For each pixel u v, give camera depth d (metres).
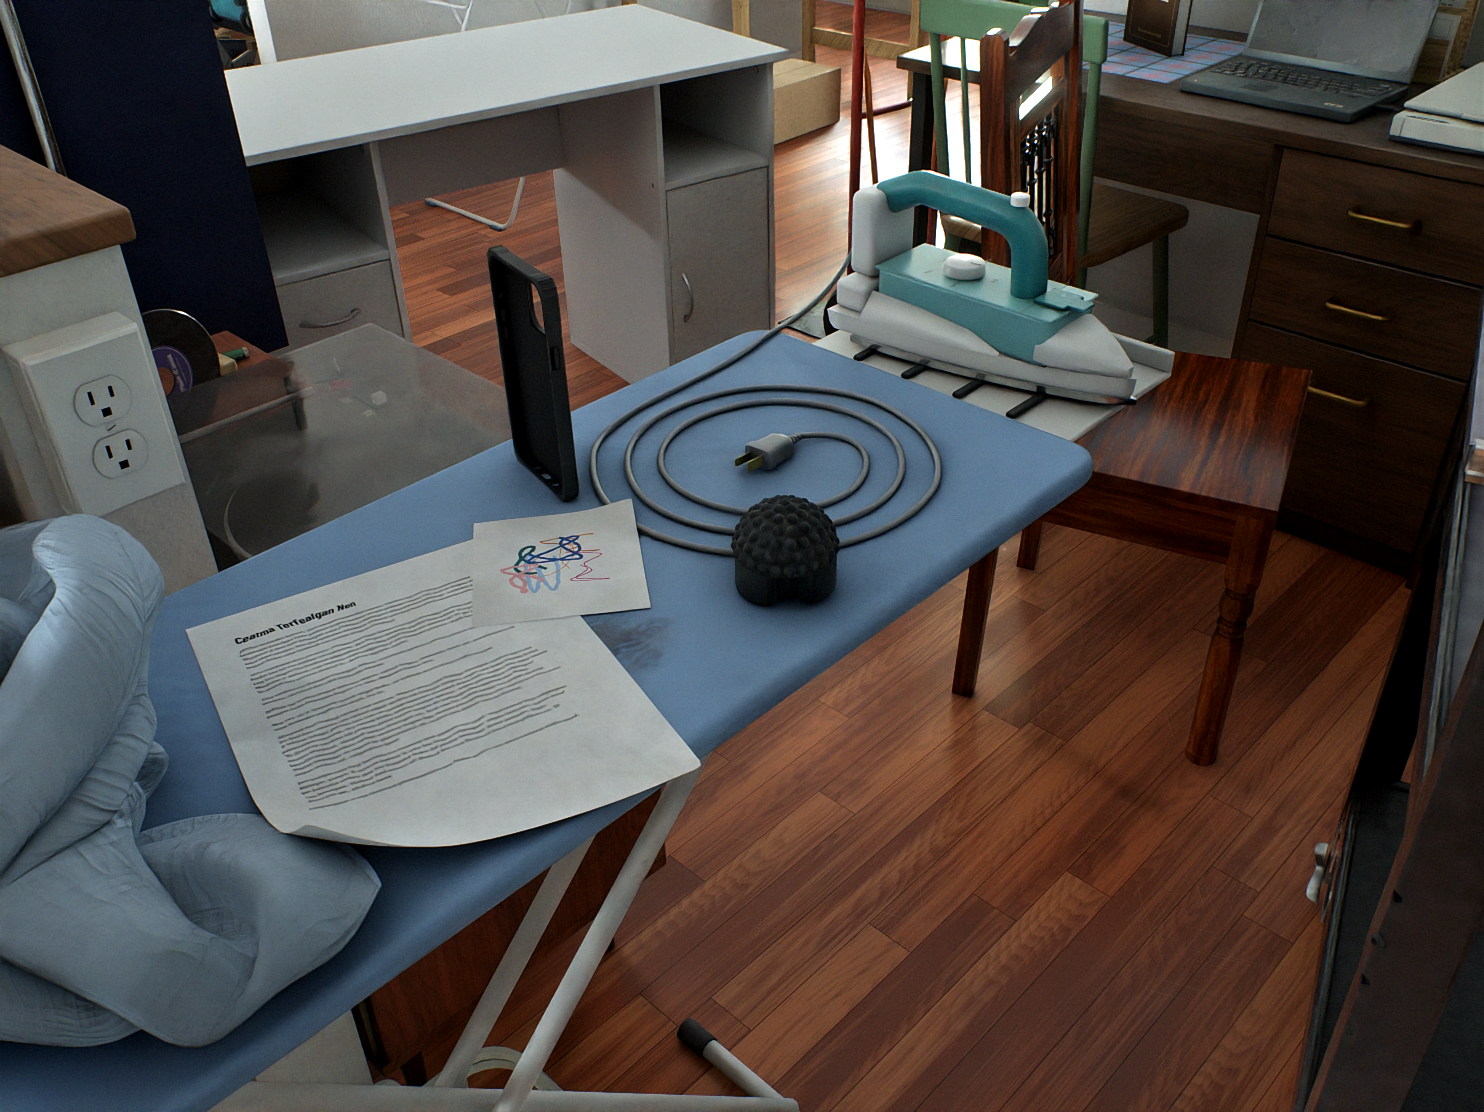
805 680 0.777
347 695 0.756
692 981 1.641
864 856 1.808
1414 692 1.562
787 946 1.682
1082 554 2.411
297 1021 0.576
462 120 2.304
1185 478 1.748
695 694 0.751
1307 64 2.326
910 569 0.850
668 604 0.824
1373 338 2.147
